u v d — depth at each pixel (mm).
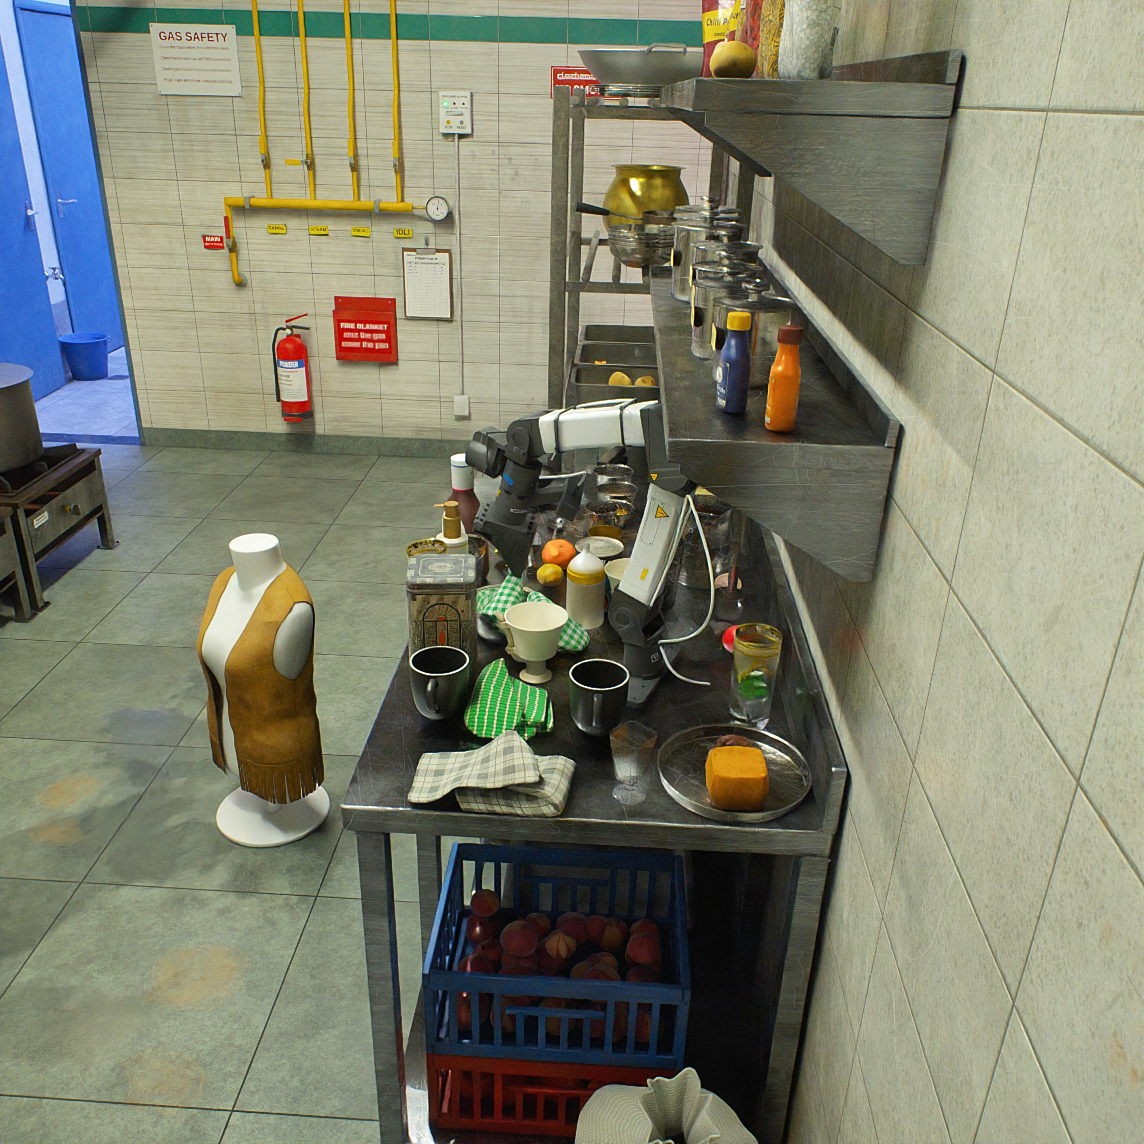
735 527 1766
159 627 3556
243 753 2447
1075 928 671
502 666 1563
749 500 1171
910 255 1049
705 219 1885
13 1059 1973
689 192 4662
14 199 5709
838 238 1514
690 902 2036
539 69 4482
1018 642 785
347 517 4511
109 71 4582
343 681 3262
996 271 867
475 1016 1554
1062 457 723
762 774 1342
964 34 980
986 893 826
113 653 3386
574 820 1336
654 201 2902
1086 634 674
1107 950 628
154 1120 1864
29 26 6010
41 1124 1852
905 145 1006
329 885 2425
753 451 1140
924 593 1024
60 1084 1926
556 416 1542
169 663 3336
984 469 874
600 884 1801
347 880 2442
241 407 5216
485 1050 1582
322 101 4585
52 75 6272
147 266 4940
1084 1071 649
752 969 1908
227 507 4583
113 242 4900
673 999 1515
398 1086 1570
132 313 5041
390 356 5005
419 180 4704
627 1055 1571
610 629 1814
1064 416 722
